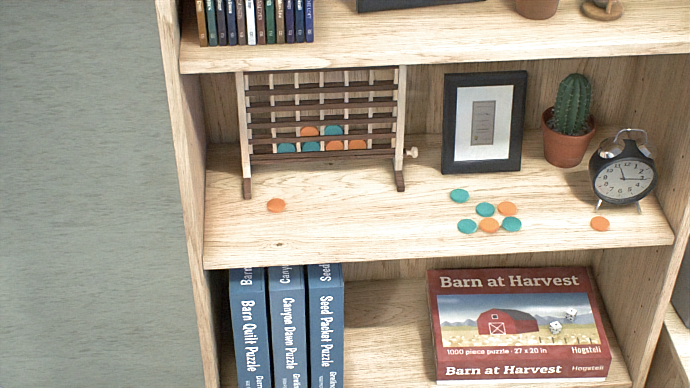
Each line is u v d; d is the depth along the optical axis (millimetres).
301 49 1331
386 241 1569
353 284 1986
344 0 1424
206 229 1587
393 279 1997
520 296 1875
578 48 1342
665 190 1613
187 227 1481
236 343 1671
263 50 1329
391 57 1328
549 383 1807
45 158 1787
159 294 2024
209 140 1748
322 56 1319
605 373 1793
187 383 2204
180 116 1354
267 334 1675
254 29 1322
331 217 1609
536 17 1383
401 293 1969
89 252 1937
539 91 1737
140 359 2143
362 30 1366
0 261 1934
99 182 1831
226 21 1345
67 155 1786
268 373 1726
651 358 1758
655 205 1634
